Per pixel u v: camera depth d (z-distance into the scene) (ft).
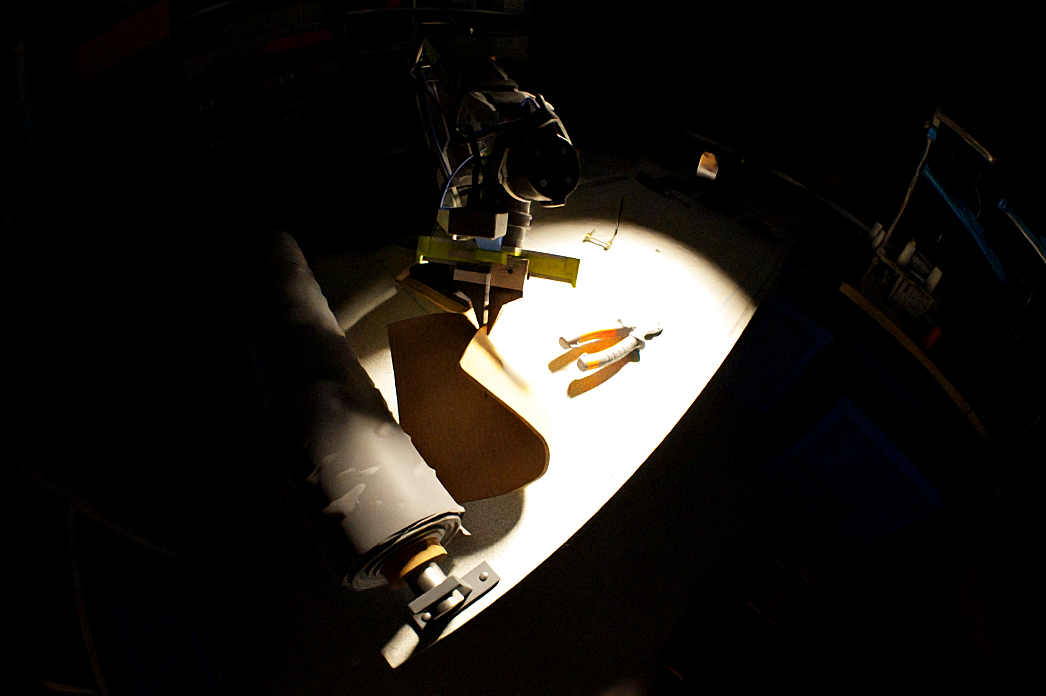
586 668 2.235
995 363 3.876
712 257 2.290
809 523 3.112
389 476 0.614
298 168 1.531
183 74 2.526
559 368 1.467
